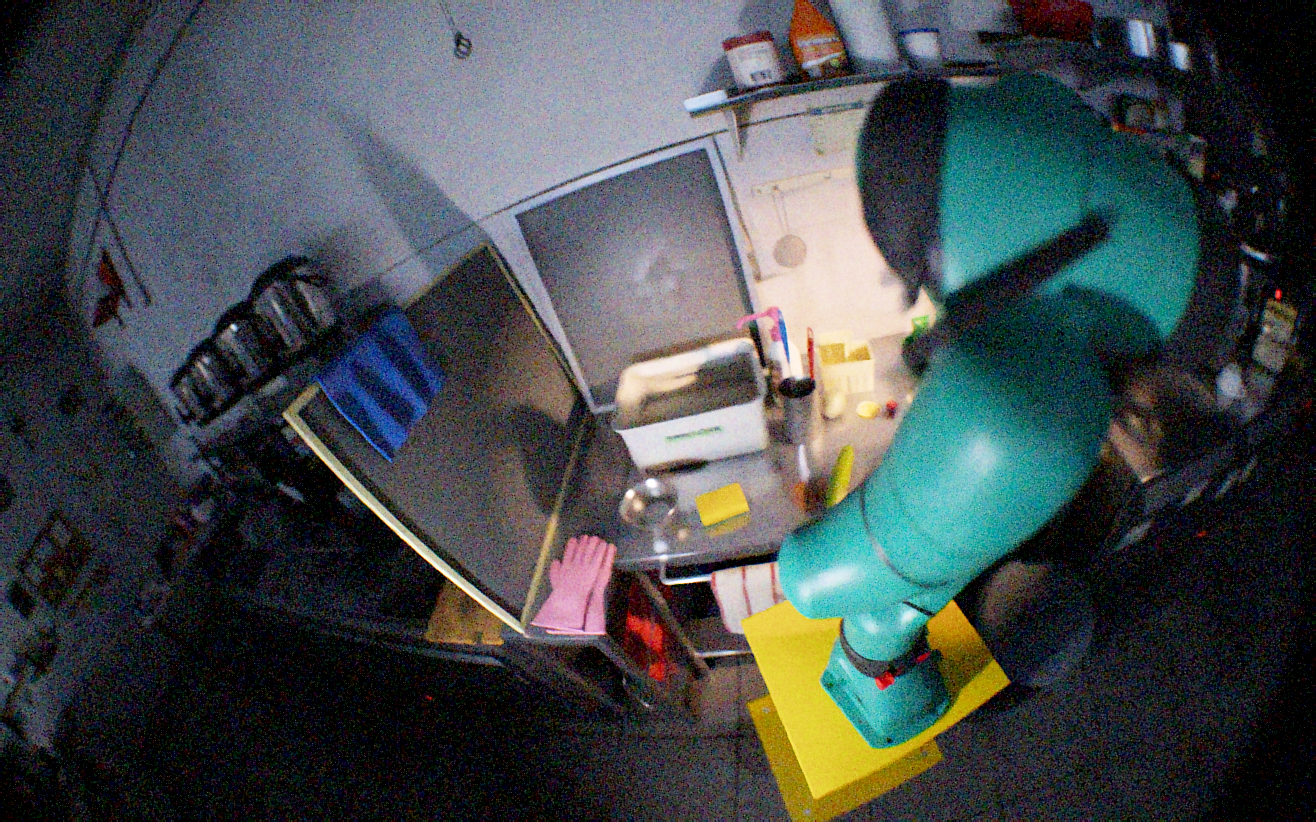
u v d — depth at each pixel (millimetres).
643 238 1016
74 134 535
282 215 1056
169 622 2045
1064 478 108
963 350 142
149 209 1005
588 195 979
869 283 1020
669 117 847
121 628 1558
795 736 487
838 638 542
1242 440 293
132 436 1857
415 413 696
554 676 956
